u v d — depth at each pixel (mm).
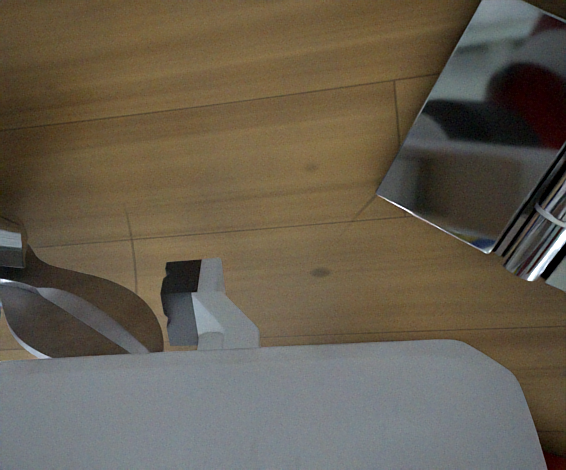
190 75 221
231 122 226
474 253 231
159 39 217
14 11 222
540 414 256
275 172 231
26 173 249
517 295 236
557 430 258
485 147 205
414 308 245
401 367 139
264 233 242
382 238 235
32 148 244
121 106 230
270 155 228
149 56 221
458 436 125
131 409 136
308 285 249
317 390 136
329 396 134
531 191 205
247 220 241
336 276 245
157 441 129
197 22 213
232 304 173
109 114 232
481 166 207
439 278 238
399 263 238
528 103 197
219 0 209
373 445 124
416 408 130
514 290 235
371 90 213
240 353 147
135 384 141
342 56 210
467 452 122
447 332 247
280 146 226
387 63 208
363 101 215
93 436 131
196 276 185
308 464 122
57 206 253
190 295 180
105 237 255
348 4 203
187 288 181
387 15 202
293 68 214
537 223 205
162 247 253
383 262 239
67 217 254
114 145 237
